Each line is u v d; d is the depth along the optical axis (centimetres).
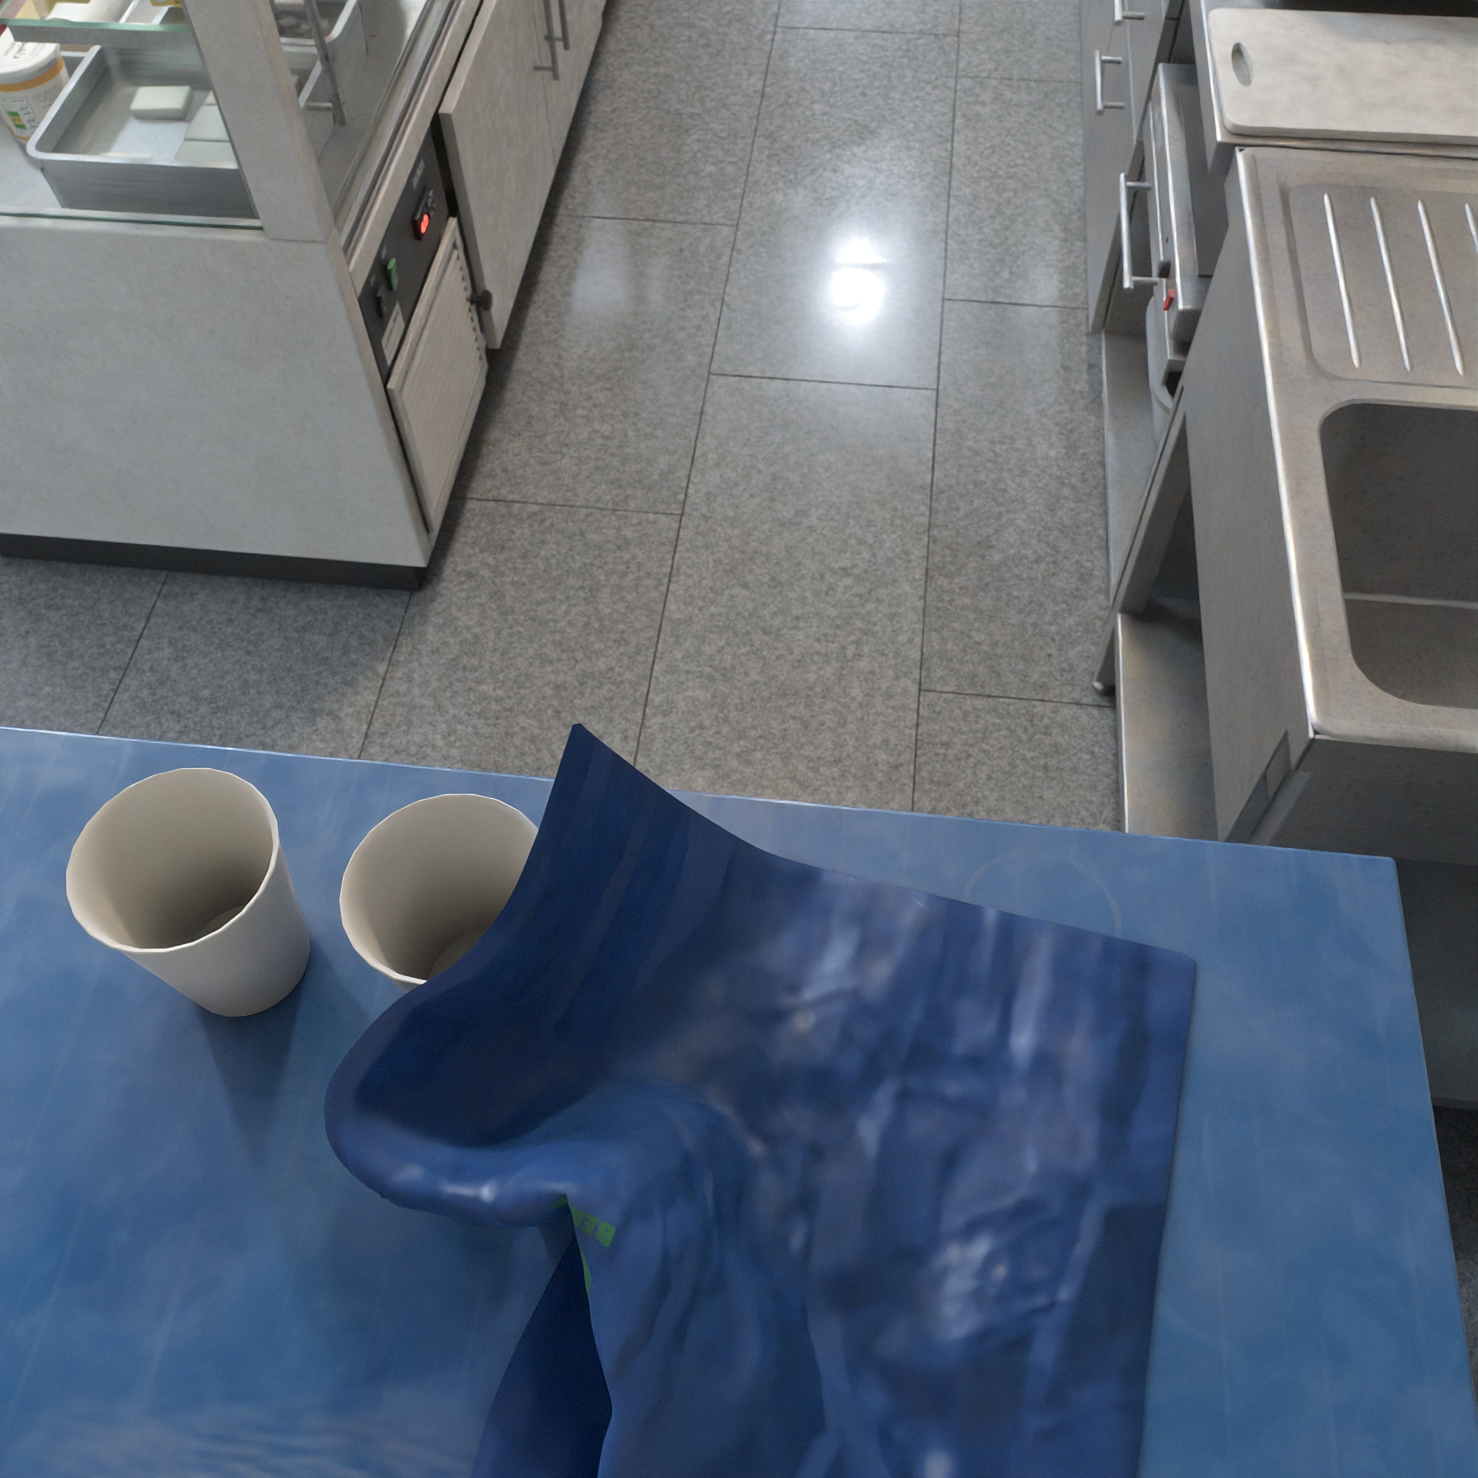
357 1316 49.3
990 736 209.8
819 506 236.0
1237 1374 47.7
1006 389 250.6
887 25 316.2
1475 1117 176.5
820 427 246.3
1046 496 236.2
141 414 196.1
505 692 216.2
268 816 50.8
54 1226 51.2
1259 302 128.2
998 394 249.9
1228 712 127.7
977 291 265.4
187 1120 53.4
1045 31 313.7
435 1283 49.9
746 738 210.6
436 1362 48.4
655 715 213.3
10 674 220.2
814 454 242.7
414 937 54.5
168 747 62.8
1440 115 141.8
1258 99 143.8
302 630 223.8
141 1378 48.3
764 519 234.7
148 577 230.6
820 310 263.2
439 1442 47.0
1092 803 203.1
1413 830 119.0
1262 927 56.8
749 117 297.8
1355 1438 46.5
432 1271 50.1
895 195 282.0
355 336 179.4
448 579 229.0
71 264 174.8
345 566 224.2
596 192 284.6
